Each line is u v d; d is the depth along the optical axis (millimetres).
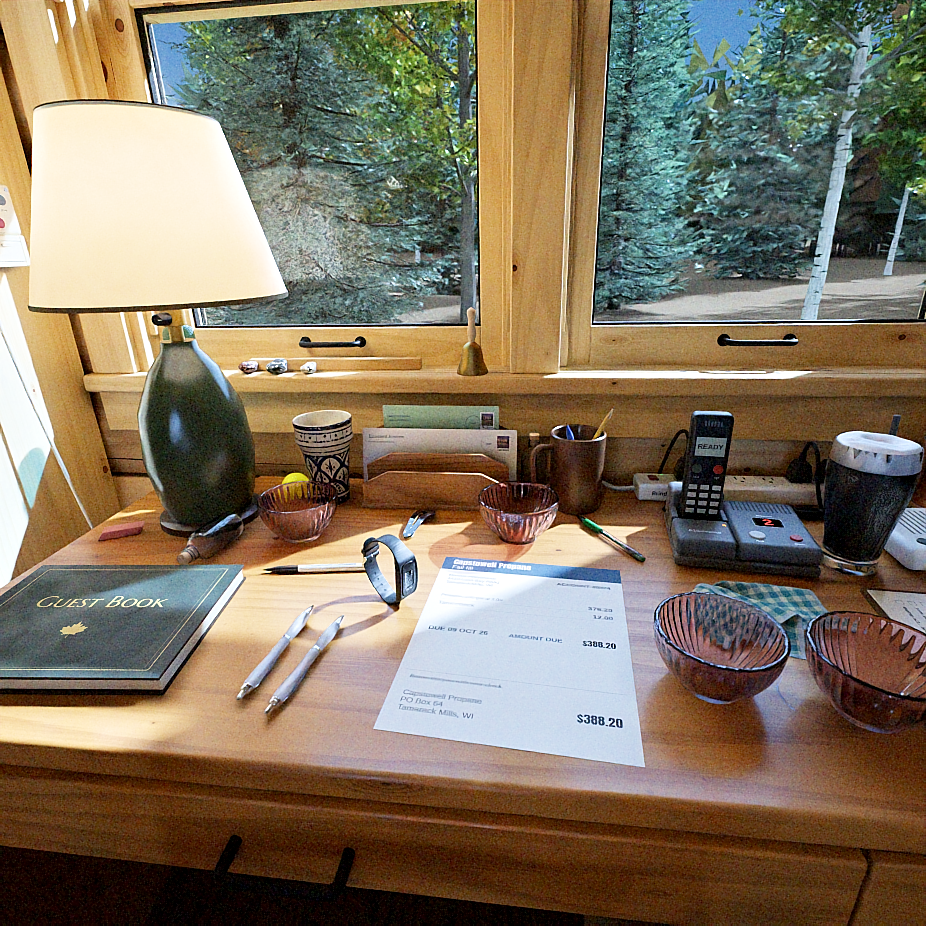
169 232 604
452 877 442
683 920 427
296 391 924
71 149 577
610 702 481
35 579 651
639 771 418
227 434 762
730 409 866
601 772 418
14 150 850
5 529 849
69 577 654
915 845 380
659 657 533
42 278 609
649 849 404
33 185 611
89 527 1011
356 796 430
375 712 478
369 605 622
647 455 932
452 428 878
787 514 717
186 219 613
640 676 510
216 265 635
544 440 943
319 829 440
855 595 618
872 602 601
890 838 381
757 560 654
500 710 476
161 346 738
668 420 884
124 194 585
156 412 725
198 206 622
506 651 545
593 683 503
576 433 846
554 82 743
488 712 474
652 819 401
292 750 443
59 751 454
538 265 828
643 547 726
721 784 407
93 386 966
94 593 621
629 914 432
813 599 604
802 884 398
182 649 538
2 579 846
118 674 500
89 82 835
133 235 590
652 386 850
